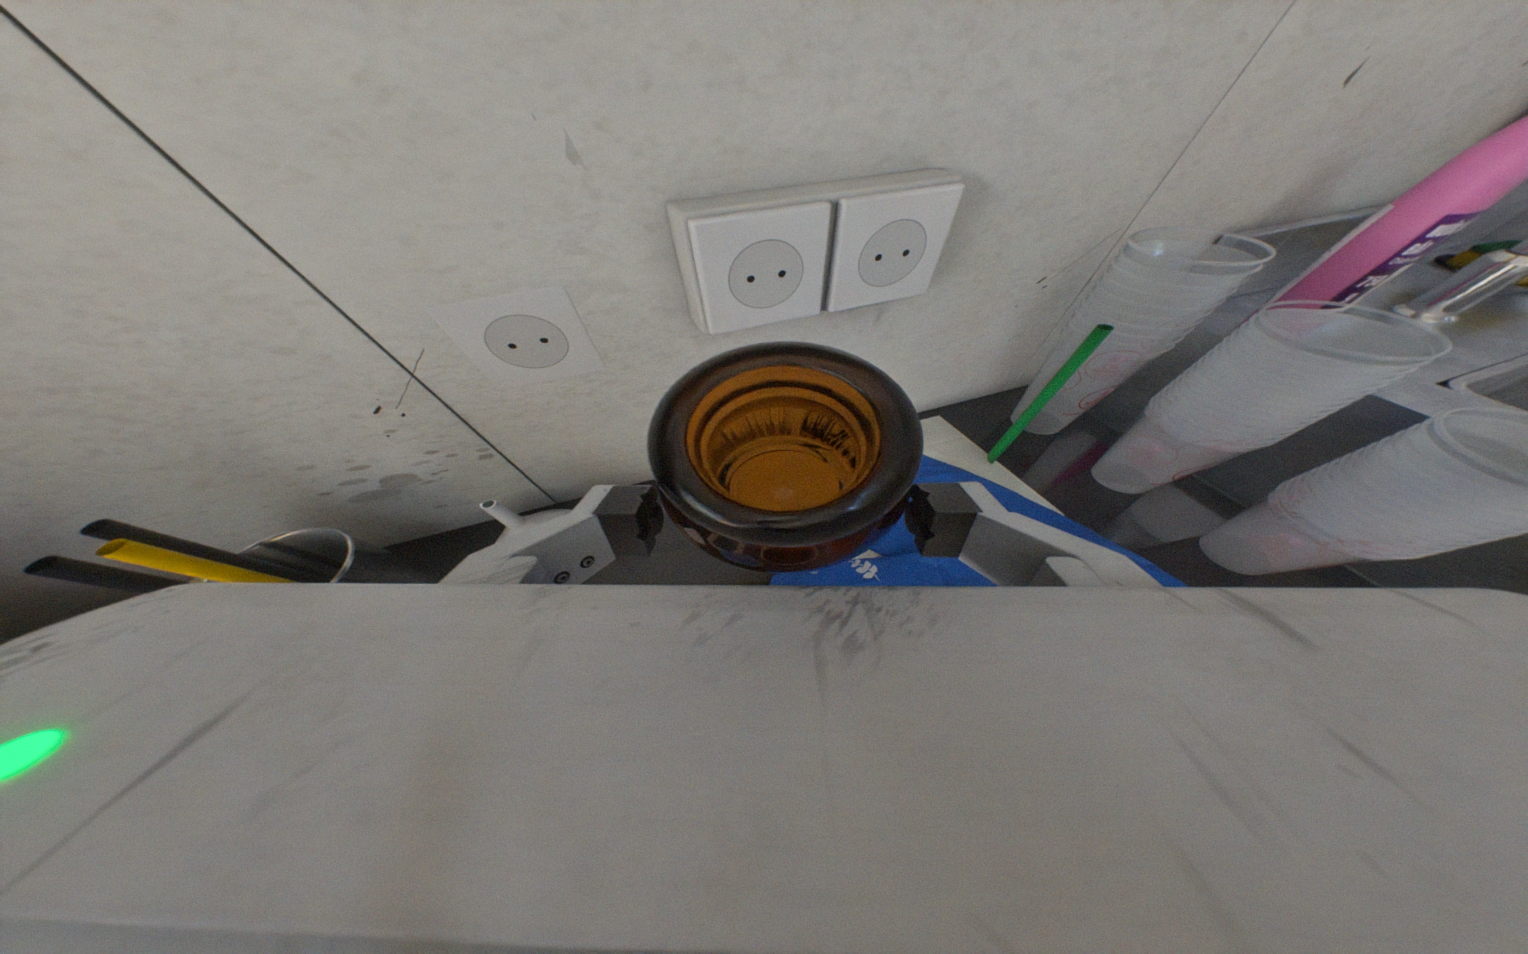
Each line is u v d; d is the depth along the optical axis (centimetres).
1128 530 40.9
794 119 22.4
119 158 16.4
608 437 39.4
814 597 5.5
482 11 16.1
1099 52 24.4
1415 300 46.7
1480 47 33.0
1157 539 40.1
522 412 33.6
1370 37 29.2
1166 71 26.7
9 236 17.2
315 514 35.9
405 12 15.6
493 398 31.5
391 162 18.9
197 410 25.4
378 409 29.3
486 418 32.9
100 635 5.2
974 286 37.8
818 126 23.1
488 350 28.1
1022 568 8.0
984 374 51.7
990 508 8.6
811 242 25.0
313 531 30.6
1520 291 48.7
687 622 5.1
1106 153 30.4
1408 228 34.5
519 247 23.5
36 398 22.3
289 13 14.8
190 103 15.8
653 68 19.0
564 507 45.5
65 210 17.1
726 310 27.2
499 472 38.8
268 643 5.0
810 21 19.4
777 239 24.1
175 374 23.4
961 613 5.1
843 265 27.1
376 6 15.3
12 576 31.4
